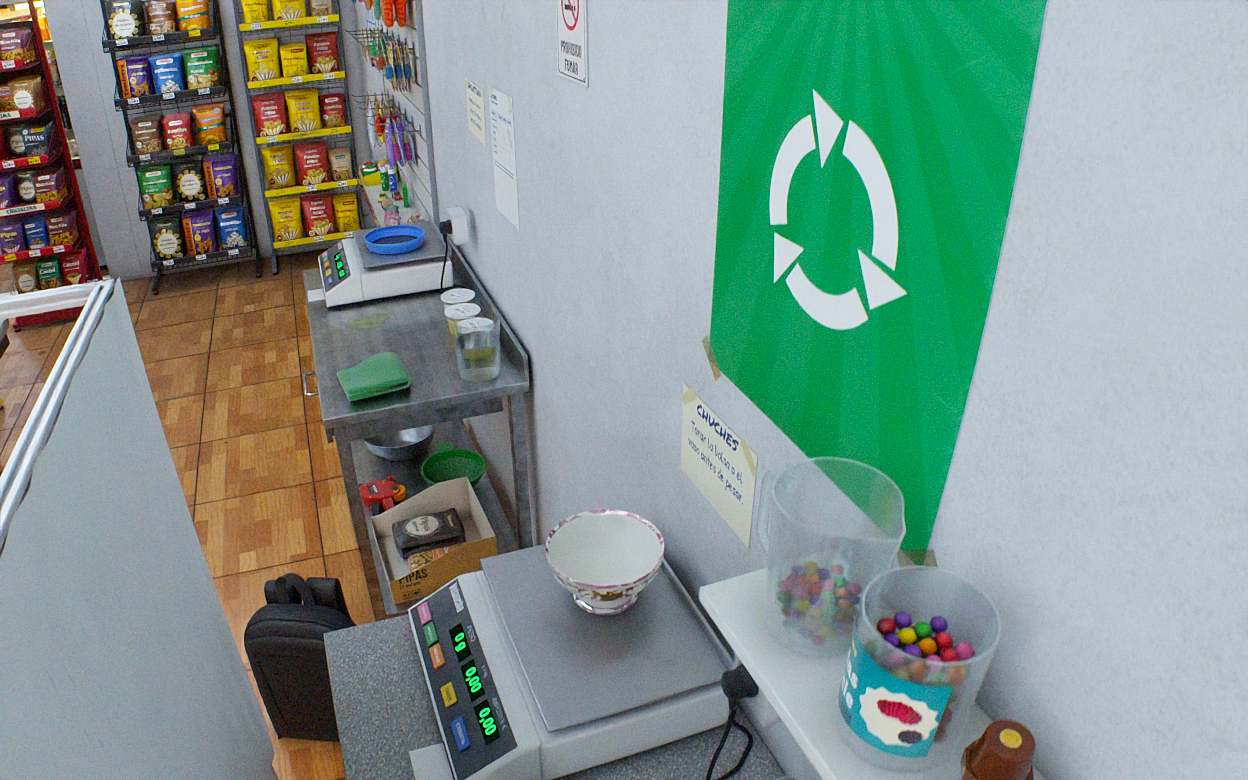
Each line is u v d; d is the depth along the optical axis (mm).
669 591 1189
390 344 2142
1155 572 471
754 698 929
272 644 1837
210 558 2662
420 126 2834
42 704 478
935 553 684
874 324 712
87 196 4902
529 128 1622
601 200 1311
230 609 2453
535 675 1051
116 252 4849
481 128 2018
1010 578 599
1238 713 425
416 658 1221
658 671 1055
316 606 1866
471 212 2325
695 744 1080
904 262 658
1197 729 452
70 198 4292
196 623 945
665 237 1105
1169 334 438
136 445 834
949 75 565
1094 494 511
